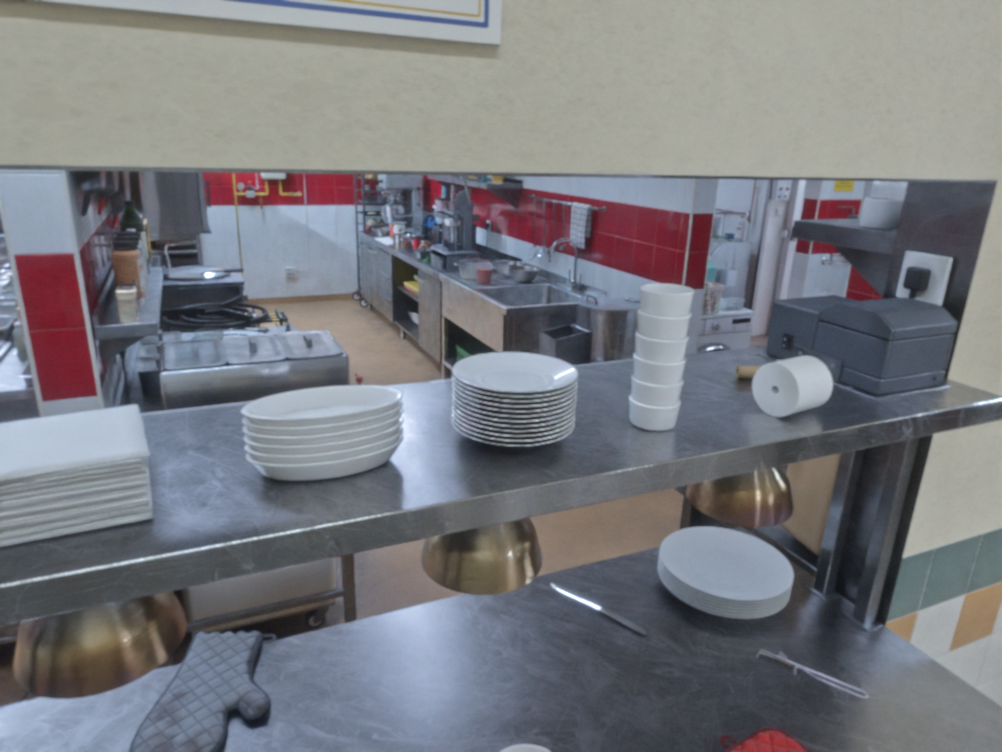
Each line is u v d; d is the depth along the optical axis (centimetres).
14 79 56.4
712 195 357.3
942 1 94.6
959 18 96.8
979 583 148.3
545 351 392.7
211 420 91.7
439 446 86.2
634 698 116.8
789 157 91.9
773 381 98.9
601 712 113.6
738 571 144.8
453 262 520.0
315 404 81.0
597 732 109.7
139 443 68.4
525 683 119.2
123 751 103.6
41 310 182.3
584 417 97.0
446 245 539.4
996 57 102.1
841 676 123.2
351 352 609.5
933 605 143.2
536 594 143.0
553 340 382.5
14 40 55.7
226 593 241.6
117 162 61.1
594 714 113.2
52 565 60.1
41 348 185.0
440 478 78.0
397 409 78.9
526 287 478.3
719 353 129.9
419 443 86.8
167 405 205.7
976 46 99.8
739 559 149.1
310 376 220.9
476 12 68.6
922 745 109.3
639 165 82.9
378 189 753.0
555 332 400.2
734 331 426.0
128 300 193.8
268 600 249.4
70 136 59.1
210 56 61.5
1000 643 161.3
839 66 90.7
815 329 118.3
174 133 62.2
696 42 81.0
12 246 175.5
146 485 66.6
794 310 121.9
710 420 97.4
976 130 105.2
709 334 418.6
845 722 113.3
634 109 80.4
